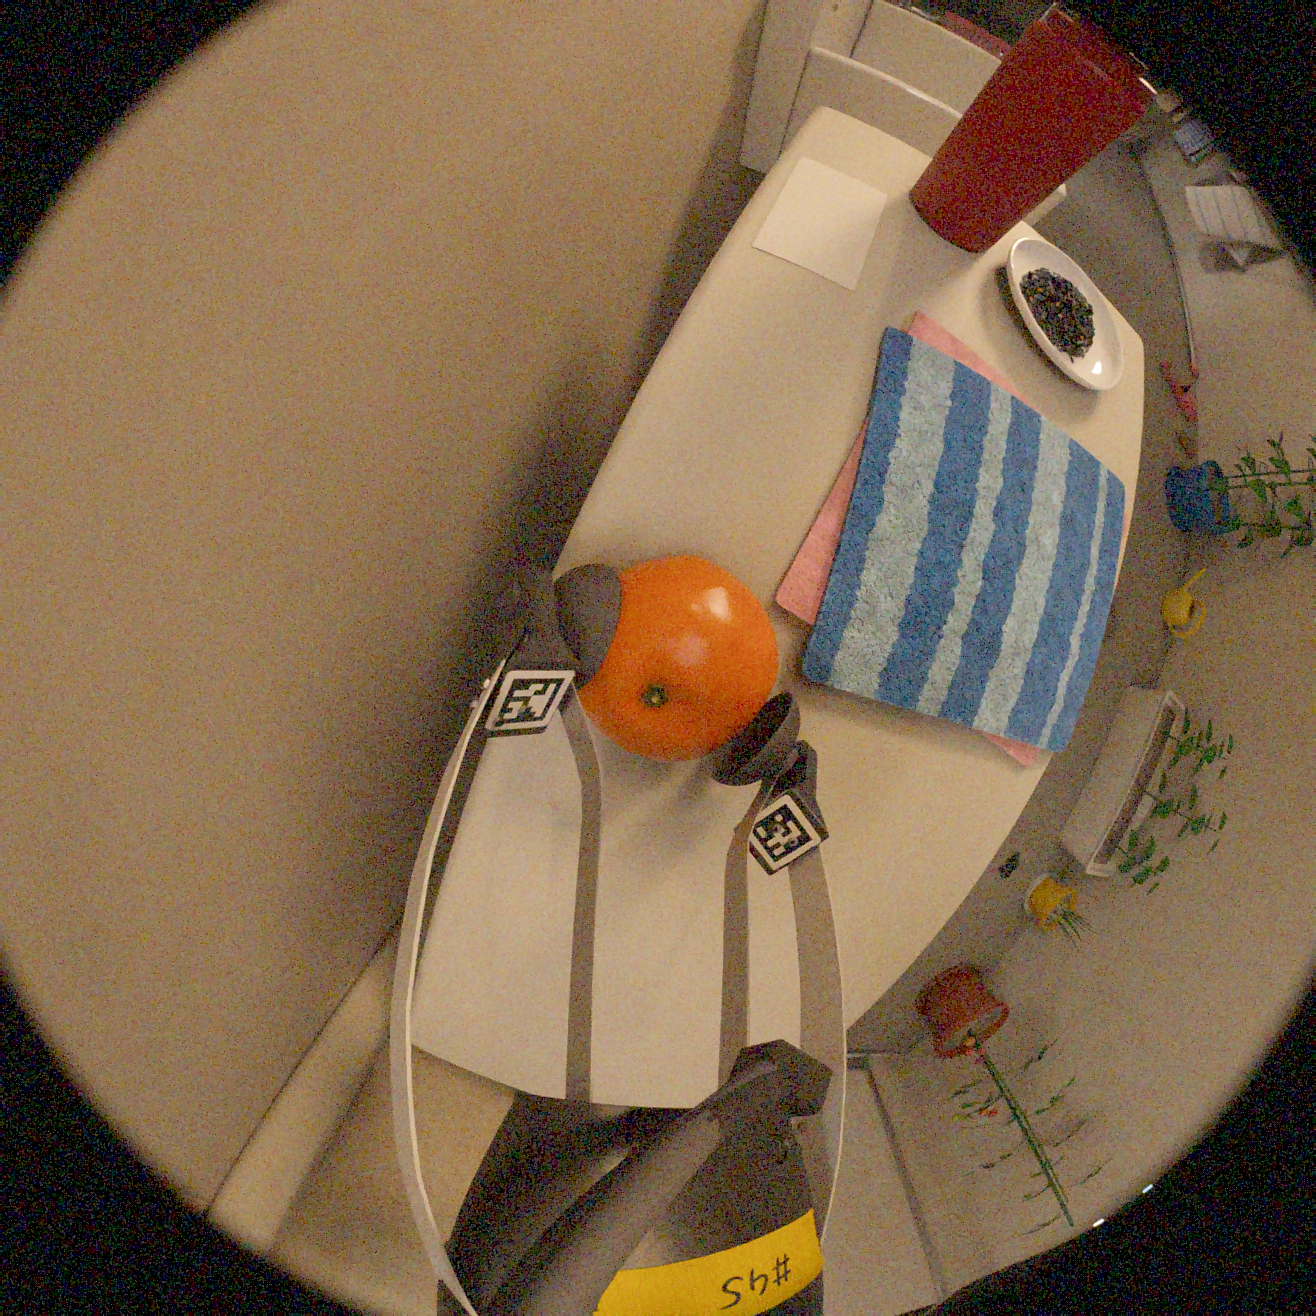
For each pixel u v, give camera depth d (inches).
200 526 3.42
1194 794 19.81
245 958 5.56
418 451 7.53
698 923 7.86
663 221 11.71
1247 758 16.09
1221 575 24.32
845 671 6.89
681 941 7.93
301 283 3.10
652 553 6.98
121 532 2.25
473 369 7.79
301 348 3.73
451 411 7.90
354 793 10.16
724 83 7.40
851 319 6.40
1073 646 6.76
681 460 6.80
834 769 7.41
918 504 6.51
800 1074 2.10
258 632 5.14
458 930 8.02
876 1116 28.10
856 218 6.03
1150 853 22.59
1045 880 34.41
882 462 6.44
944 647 6.80
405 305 5.01
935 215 5.56
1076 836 31.67
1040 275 5.39
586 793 3.79
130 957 2.12
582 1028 2.12
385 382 5.64
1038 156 2.60
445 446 8.36
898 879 7.73
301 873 8.01
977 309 6.23
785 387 6.61
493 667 19.84
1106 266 25.42
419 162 3.23
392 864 15.00
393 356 5.47
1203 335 22.21
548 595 4.56
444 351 6.60
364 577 7.62
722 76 6.96
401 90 1.99
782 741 5.48
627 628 5.30
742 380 6.61
